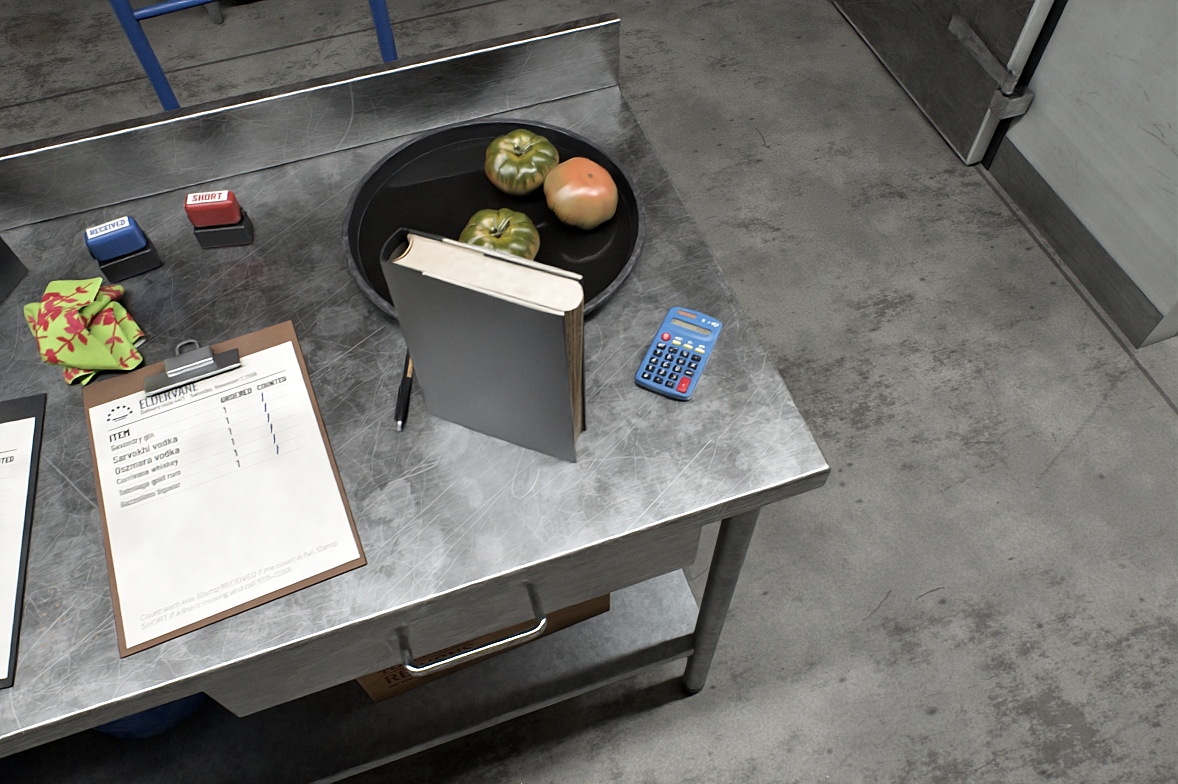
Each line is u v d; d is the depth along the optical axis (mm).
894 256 2249
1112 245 2072
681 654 1478
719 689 1681
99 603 845
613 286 1011
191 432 940
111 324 976
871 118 2525
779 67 2648
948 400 2019
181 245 1087
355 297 1040
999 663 1701
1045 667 1696
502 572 857
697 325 998
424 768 1612
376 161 1161
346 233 1052
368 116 1143
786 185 2387
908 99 2566
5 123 2553
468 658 916
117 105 2589
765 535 1847
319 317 1025
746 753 1619
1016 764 1604
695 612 1509
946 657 1708
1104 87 1966
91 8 2840
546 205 1106
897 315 2149
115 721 1297
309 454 924
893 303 2169
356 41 2736
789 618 1753
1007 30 2107
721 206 2348
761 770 1604
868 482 1910
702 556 1824
